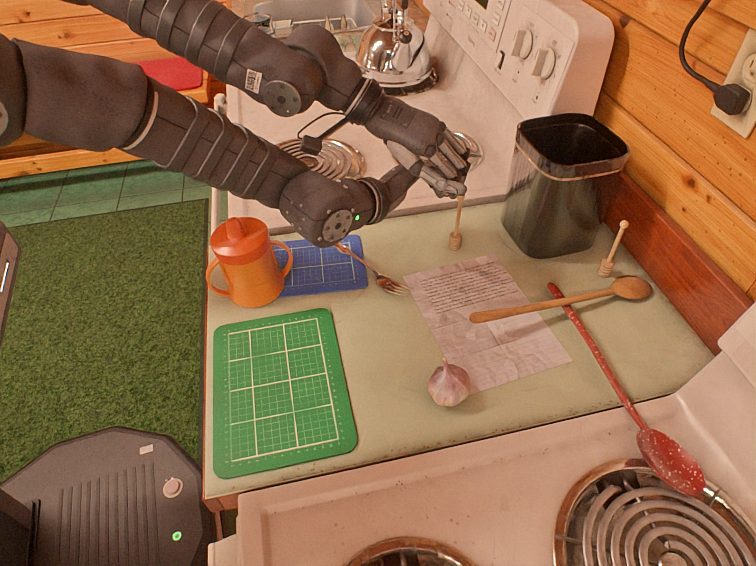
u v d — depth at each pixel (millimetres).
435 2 1303
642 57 777
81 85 392
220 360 703
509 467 589
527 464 592
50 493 1211
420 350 718
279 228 894
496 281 812
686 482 560
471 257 852
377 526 544
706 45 656
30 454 1546
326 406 652
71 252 2204
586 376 685
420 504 560
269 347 719
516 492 569
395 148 662
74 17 2363
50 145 2761
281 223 898
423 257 853
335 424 634
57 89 377
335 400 658
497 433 627
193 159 512
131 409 1659
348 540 534
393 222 918
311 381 679
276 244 758
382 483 574
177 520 1169
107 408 1661
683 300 750
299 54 582
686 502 547
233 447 613
